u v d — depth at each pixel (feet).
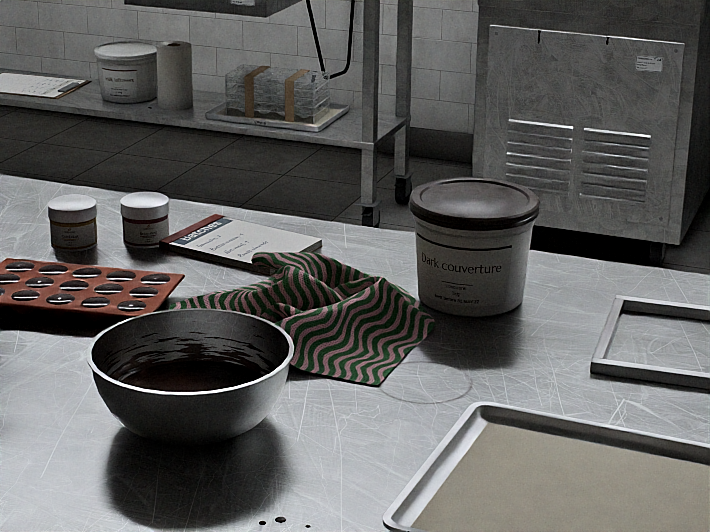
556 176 13.269
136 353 4.419
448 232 4.897
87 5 17.322
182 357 4.479
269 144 16.845
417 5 15.882
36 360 4.663
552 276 5.355
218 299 4.933
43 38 17.689
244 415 4.059
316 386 4.518
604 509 3.847
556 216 13.419
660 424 4.312
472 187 5.149
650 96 12.719
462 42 15.843
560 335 4.882
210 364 4.459
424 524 3.772
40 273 5.162
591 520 3.796
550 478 3.992
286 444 4.179
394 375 4.594
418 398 4.451
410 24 14.293
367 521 3.806
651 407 4.411
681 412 4.383
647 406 4.417
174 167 16.041
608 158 13.040
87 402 4.402
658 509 3.849
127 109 14.750
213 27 16.836
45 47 17.722
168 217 5.882
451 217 4.857
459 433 4.174
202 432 4.039
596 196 13.178
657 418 4.346
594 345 4.812
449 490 3.929
